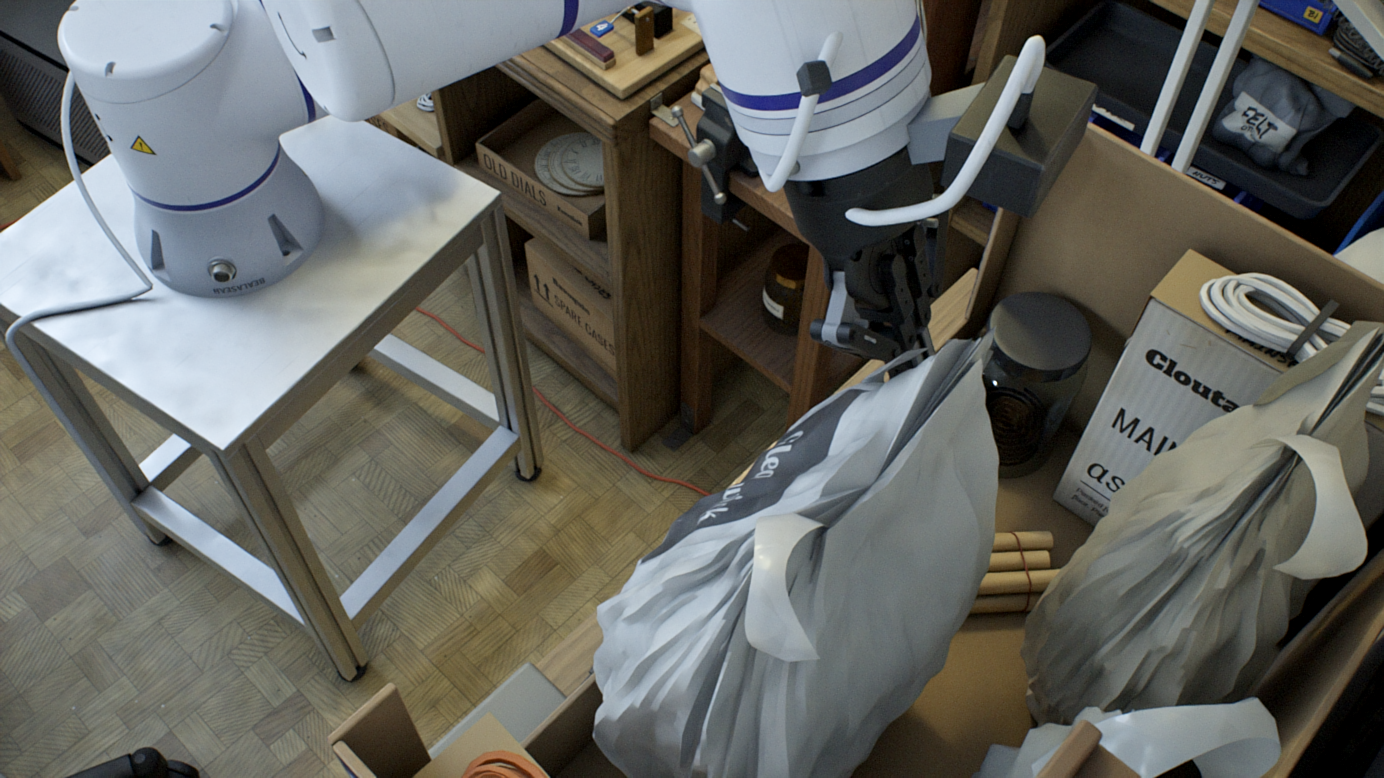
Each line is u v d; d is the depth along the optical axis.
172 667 1.684
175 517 1.665
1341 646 0.586
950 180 0.556
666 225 1.568
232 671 1.682
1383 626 0.549
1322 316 0.671
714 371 1.955
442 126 1.717
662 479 1.871
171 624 1.721
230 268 1.272
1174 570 0.572
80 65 1.091
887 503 0.554
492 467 1.725
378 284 1.314
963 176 0.539
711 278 1.641
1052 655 0.666
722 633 0.521
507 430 1.758
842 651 0.561
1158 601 0.581
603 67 1.366
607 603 0.629
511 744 0.572
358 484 1.862
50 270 1.318
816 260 1.402
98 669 1.681
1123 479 0.819
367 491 1.855
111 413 1.930
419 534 1.656
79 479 1.858
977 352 0.549
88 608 1.734
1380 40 0.723
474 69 0.593
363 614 1.601
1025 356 0.802
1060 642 0.655
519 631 1.724
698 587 0.549
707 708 0.563
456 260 1.389
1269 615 0.583
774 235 1.781
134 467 1.652
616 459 1.896
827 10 0.524
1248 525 0.532
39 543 1.793
